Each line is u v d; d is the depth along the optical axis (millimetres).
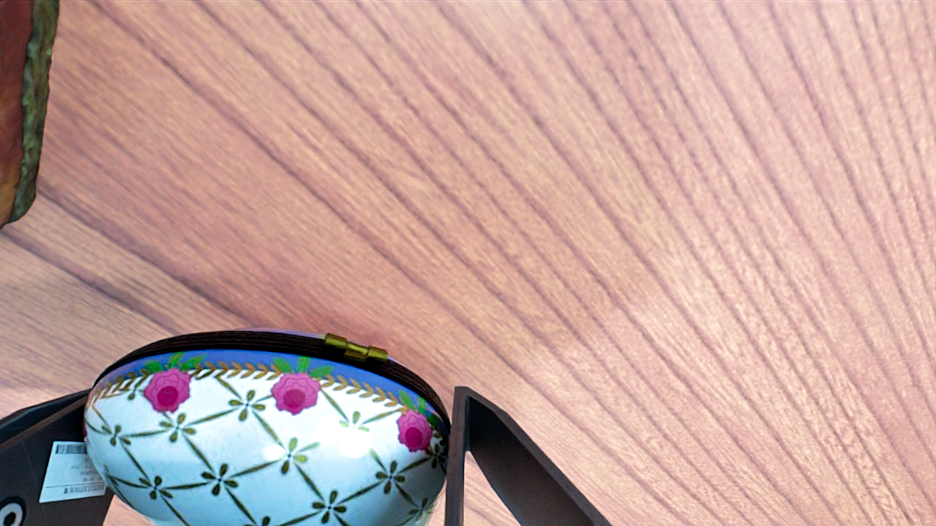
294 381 100
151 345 105
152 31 95
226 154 107
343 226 118
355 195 115
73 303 121
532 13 100
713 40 106
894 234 137
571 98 109
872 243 138
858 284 144
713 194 125
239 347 103
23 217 109
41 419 106
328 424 98
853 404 171
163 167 107
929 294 149
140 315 125
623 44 105
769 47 108
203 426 93
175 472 92
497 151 113
